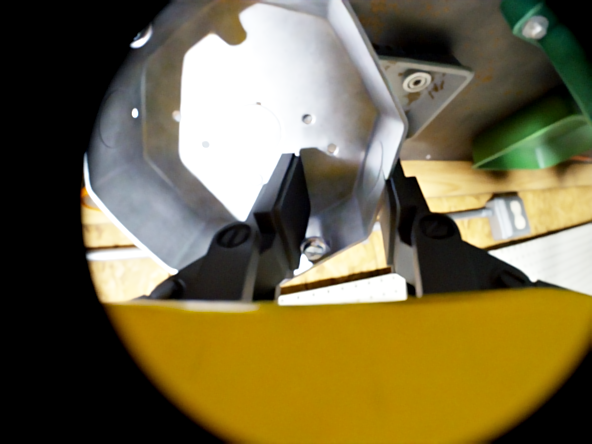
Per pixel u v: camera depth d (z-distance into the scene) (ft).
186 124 0.308
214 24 0.259
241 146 0.333
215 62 0.280
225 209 0.375
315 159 0.358
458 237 0.193
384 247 0.291
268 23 0.270
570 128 1.596
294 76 0.303
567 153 1.705
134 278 1.098
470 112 1.239
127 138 0.268
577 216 2.548
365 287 1.408
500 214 1.896
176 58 0.269
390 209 0.224
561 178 2.493
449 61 0.768
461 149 1.749
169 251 0.285
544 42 0.594
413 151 1.645
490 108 1.222
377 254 1.590
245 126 0.321
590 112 0.516
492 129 1.434
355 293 1.379
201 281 0.166
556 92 1.063
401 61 0.676
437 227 0.210
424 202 0.259
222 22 0.260
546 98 1.109
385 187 0.252
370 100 0.330
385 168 0.265
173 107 0.295
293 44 0.285
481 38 0.749
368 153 0.350
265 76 0.298
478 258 0.197
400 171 0.261
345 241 0.303
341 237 0.314
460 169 1.956
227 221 0.385
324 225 0.363
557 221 2.369
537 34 0.560
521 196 2.248
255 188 0.366
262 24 0.269
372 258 1.571
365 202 0.320
